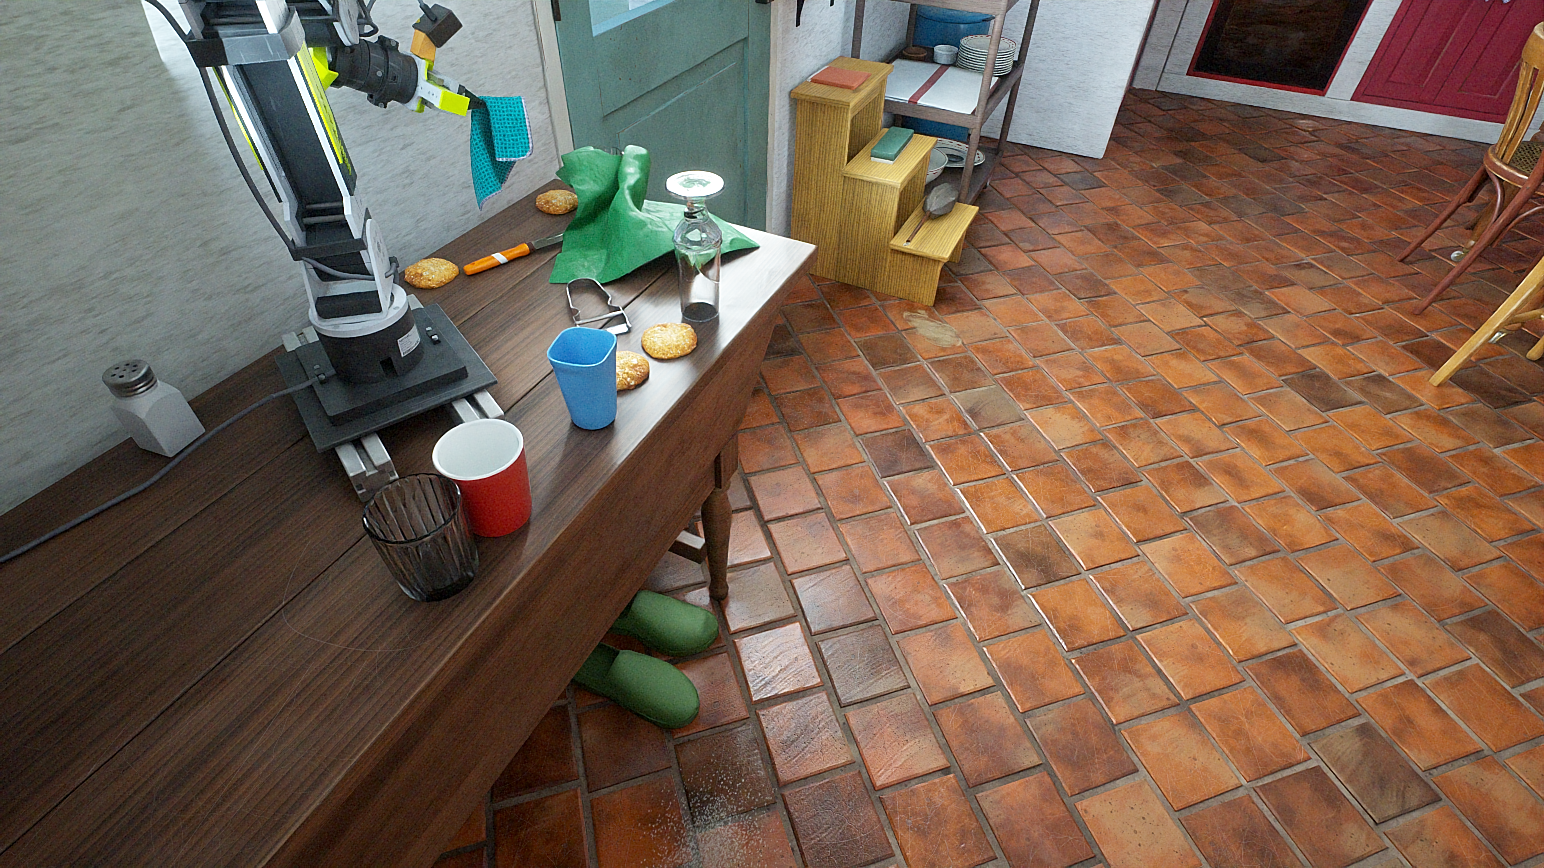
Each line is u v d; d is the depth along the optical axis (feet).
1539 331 7.965
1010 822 4.278
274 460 2.622
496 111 3.280
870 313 8.011
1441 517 6.023
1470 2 10.908
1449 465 6.458
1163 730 4.691
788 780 4.435
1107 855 4.164
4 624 2.133
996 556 5.688
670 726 4.604
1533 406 7.058
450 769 2.688
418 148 3.738
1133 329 7.873
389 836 2.463
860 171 7.513
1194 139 11.648
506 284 3.471
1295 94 12.408
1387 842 4.250
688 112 5.925
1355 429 6.778
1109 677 4.953
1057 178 10.580
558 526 2.426
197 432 2.689
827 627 5.194
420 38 2.989
